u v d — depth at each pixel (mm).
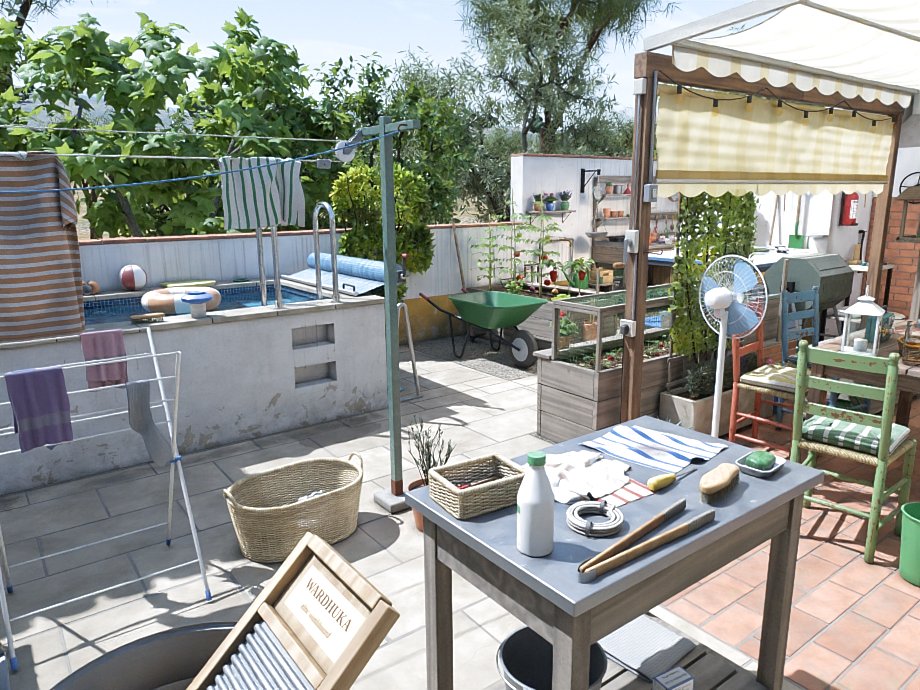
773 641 1756
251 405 4167
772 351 4879
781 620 1731
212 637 1239
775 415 4550
